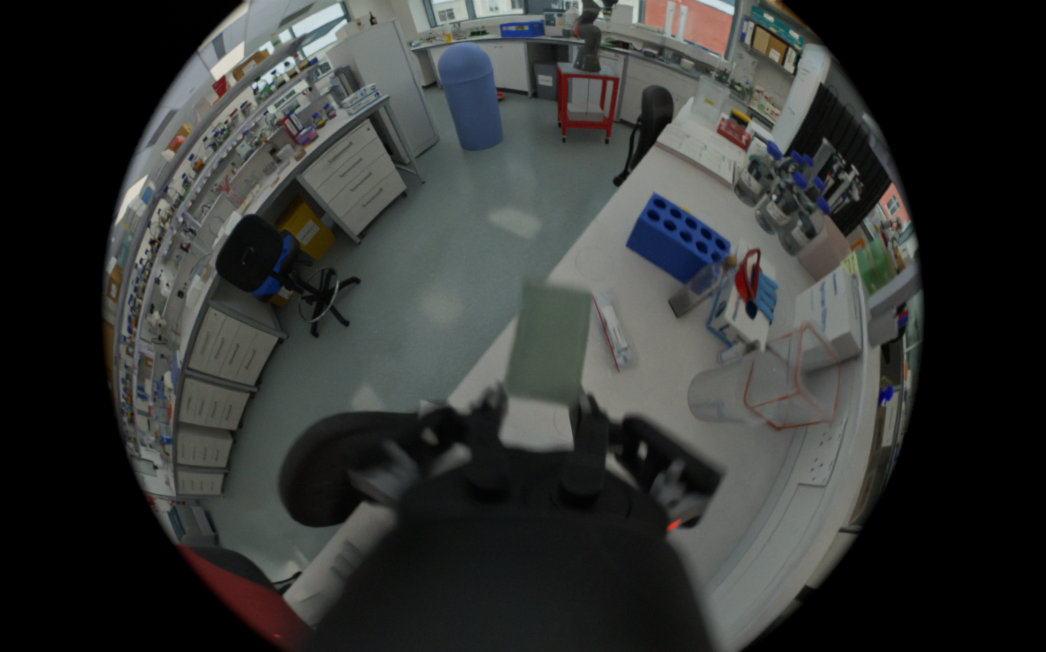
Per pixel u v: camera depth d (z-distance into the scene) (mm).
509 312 1439
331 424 289
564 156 1913
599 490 52
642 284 461
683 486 59
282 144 1115
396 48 1111
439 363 1373
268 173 1051
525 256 1563
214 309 846
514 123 2219
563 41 1488
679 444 75
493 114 1765
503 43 1833
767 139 564
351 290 1639
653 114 559
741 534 226
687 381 383
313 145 1035
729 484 289
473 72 1318
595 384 406
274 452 1216
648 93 544
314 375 1426
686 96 1313
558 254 1544
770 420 314
